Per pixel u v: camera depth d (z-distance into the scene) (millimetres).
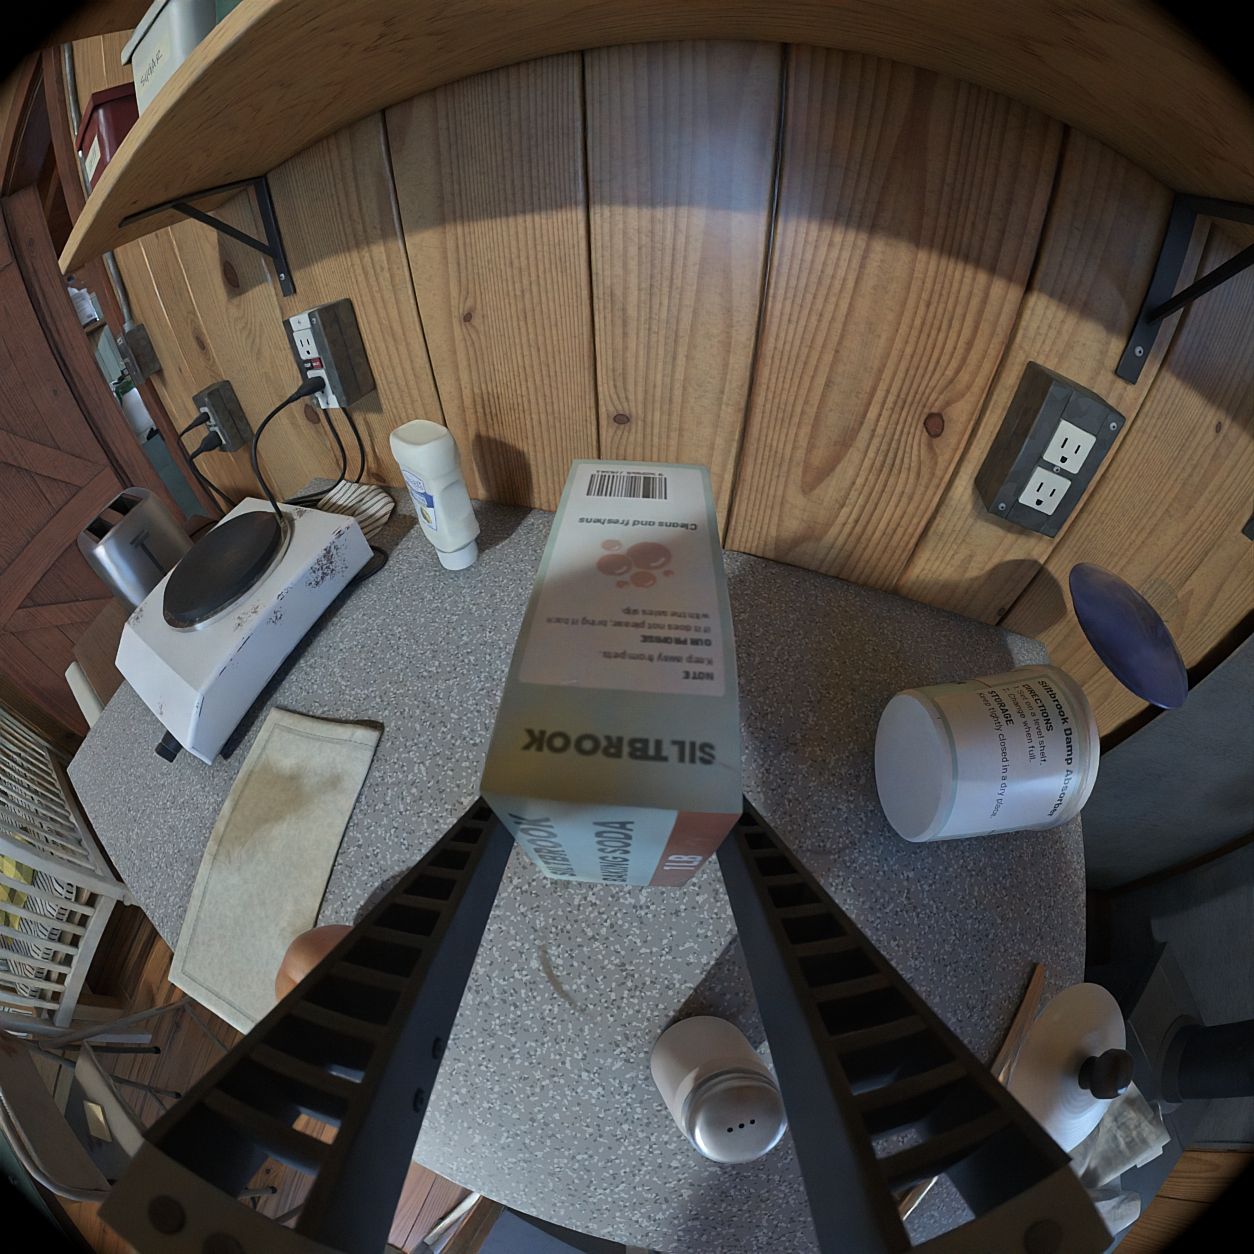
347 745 298
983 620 380
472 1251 192
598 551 116
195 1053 539
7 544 530
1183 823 397
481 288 307
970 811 190
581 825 82
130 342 393
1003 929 201
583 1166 135
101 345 1435
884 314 230
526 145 203
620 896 246
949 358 231
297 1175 388
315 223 269
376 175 229
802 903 67
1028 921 199
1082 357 175
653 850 95
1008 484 237
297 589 340
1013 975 178
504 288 303
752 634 373
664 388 337
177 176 119
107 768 265
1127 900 640
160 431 614
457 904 61
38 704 758
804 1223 96
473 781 294
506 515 484
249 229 272
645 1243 96
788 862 74
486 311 324
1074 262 134
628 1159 138
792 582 412
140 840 229
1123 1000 269
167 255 294
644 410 359
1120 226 95
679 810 72
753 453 356
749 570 422
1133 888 652
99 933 472
